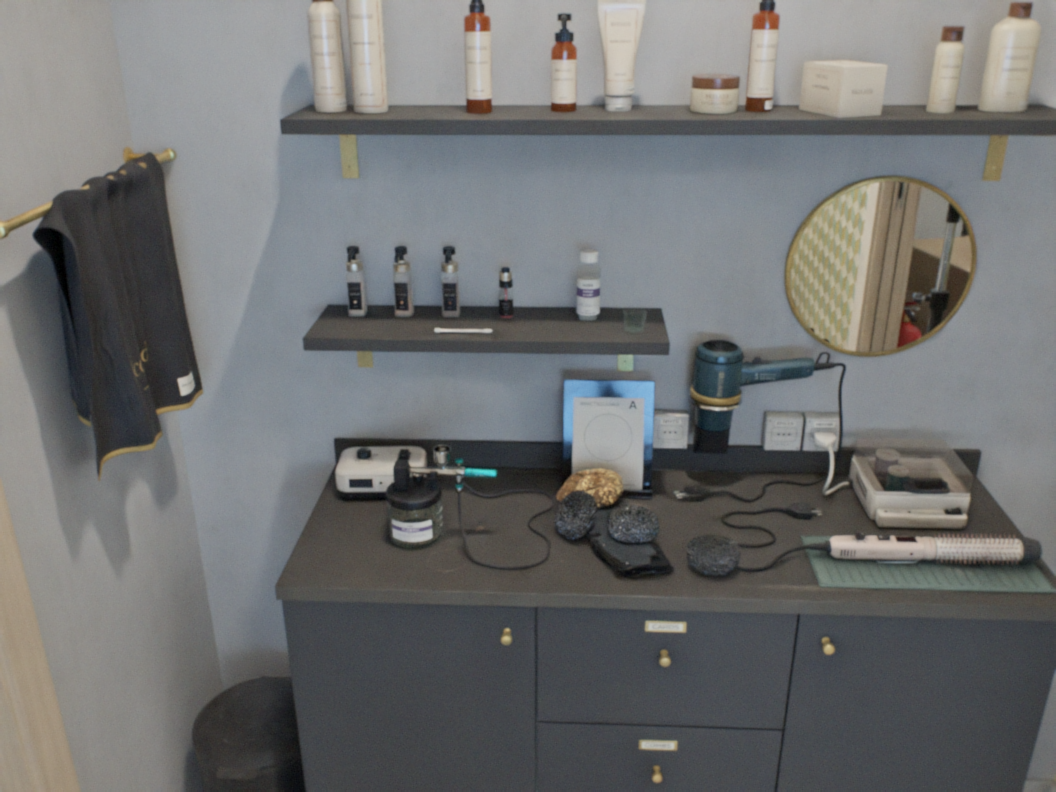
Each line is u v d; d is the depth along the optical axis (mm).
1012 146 1560
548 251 1672
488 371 1769
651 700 1547
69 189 1433
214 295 1738
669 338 1724
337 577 1497
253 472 1882
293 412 1824
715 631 1486
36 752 1343
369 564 1529
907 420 1763
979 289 1657
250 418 1835
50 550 1397
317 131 1435
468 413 1805
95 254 1339
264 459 1869
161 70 1585
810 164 1589
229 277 1723
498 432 1818
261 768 1759
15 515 1307
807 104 1467
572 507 1570
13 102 1287
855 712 1534
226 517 1927
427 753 1618
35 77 1339
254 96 1594
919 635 1469
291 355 1777
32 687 1330
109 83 1550
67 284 1380
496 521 1647
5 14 1266
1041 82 1519
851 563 1516
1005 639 1463
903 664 1492
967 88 1528
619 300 1701
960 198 1598
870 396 1748
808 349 1718
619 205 1633
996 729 1533
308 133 1437
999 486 1806
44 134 1364
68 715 1454
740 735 1566
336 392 1803
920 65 1519
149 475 1720
